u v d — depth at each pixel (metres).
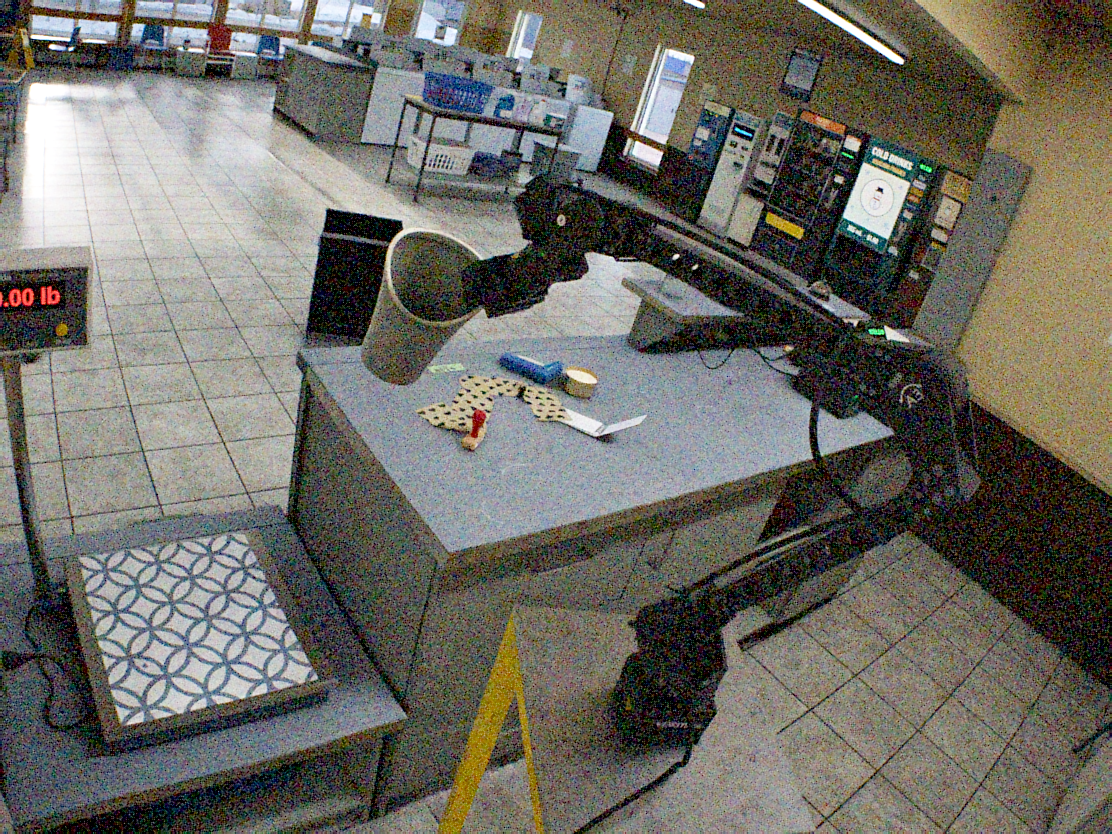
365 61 7.809
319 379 1.454
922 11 2.073
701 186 8.852
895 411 0.596
